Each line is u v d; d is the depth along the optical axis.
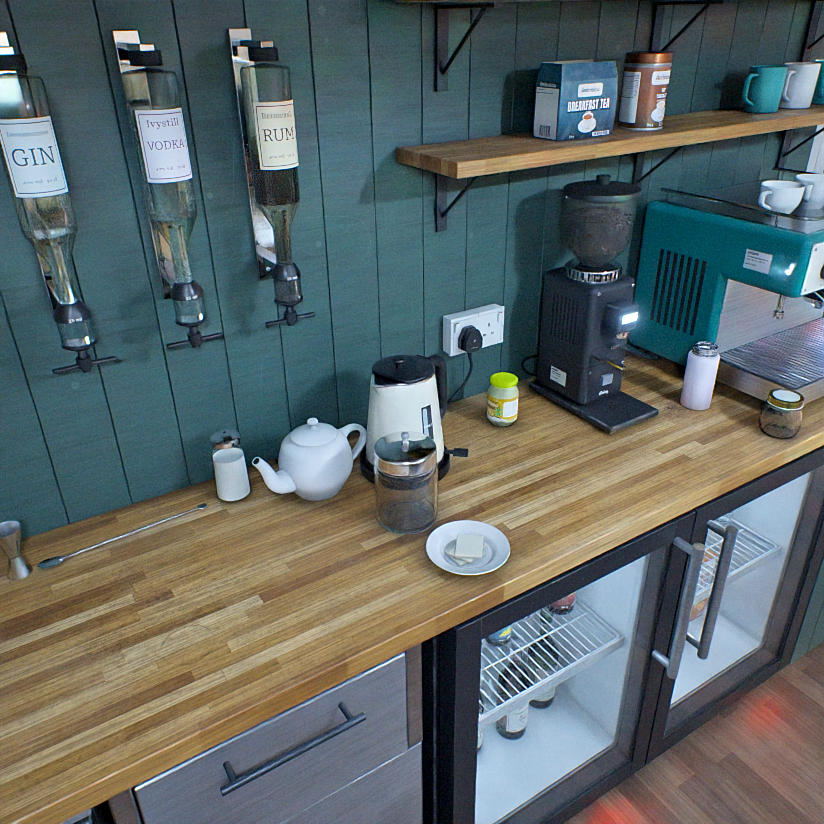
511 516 1.313
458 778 1.324
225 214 1.240
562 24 1.454
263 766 1.015
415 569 1.191
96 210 1.130
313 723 1.095
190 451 1.383
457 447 1.524
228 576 1.182
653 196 1.792
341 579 1.172
